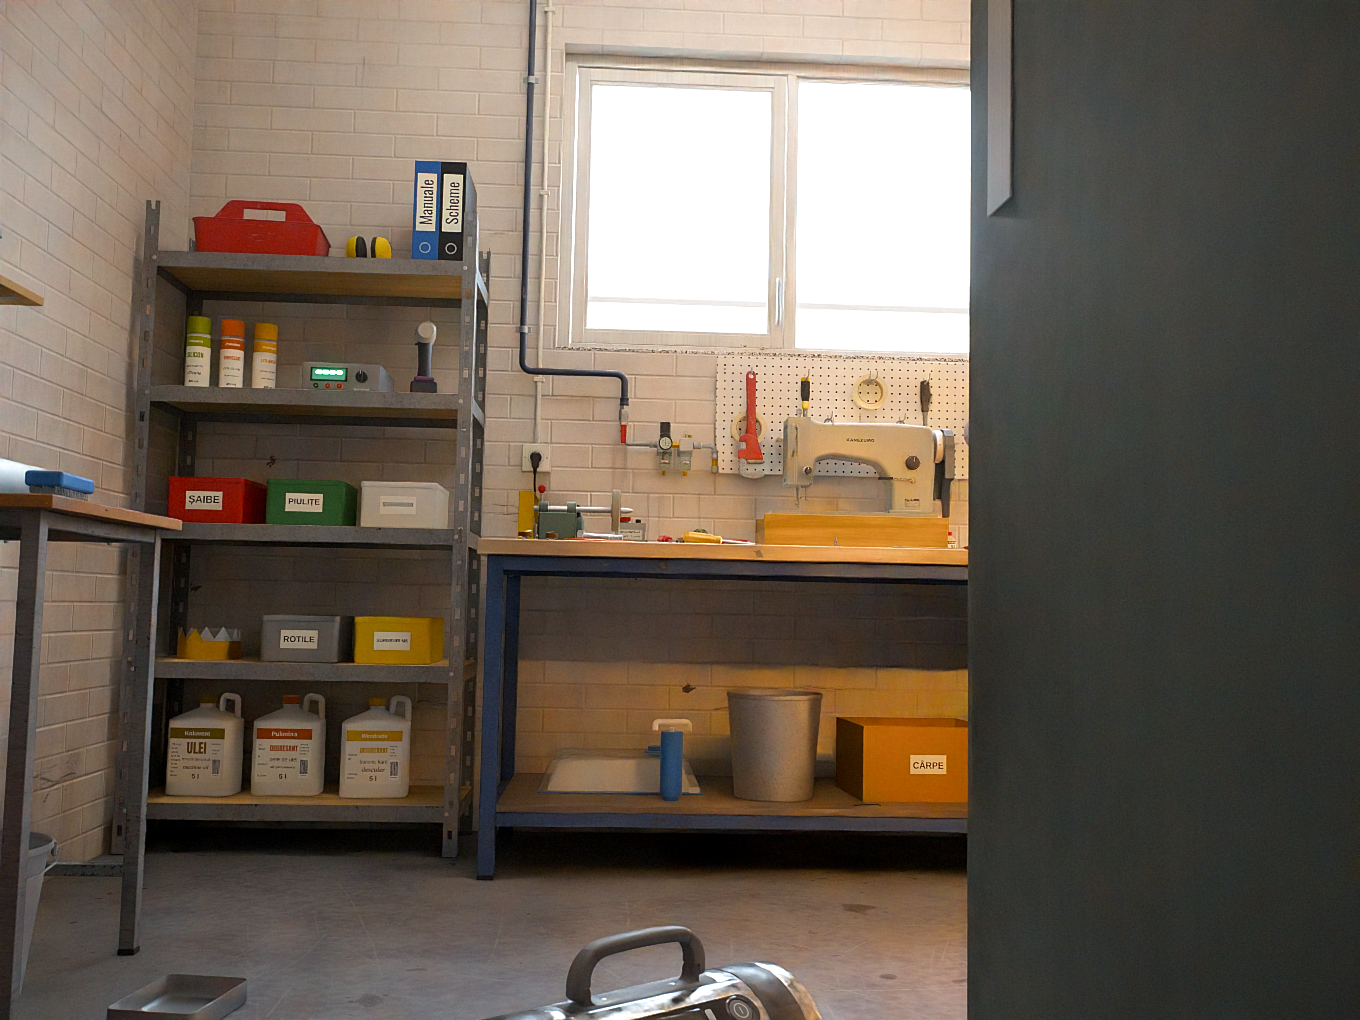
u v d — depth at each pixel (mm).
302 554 3931
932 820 3267
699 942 1473
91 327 3282
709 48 4118
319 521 3548
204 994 2205
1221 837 480
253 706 3889
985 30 789
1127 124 580
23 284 2905
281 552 3928
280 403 3538
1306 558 430
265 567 3922
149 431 3705
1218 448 490
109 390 3407
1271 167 459
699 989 1449
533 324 4021
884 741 3420
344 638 3657
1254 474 464
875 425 3676
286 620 3527
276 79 4039
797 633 3989
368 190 4027
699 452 4017
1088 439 614
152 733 3791
